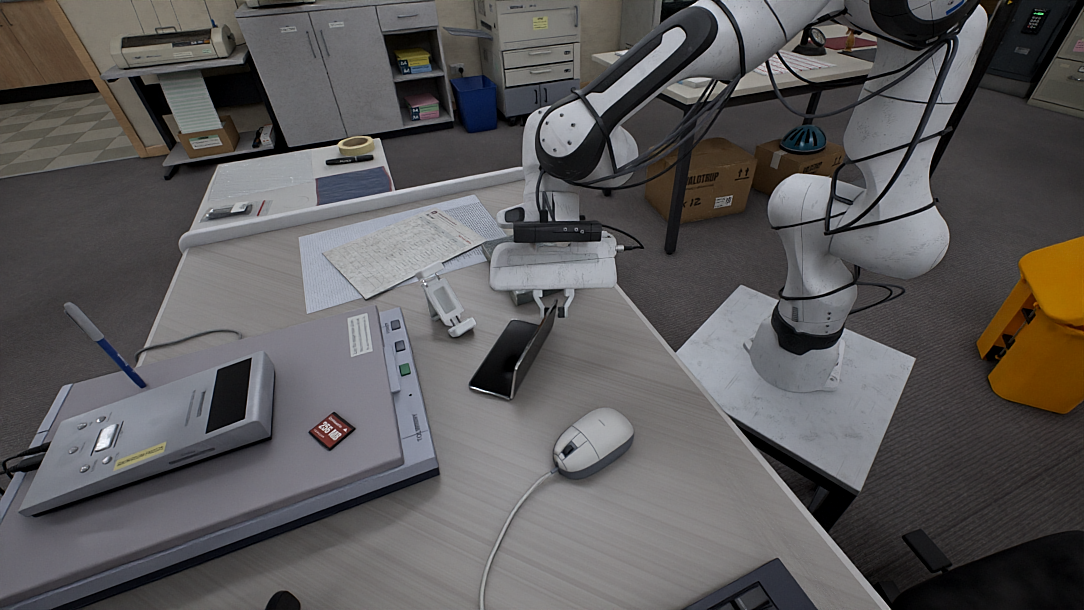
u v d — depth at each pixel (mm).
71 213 2701
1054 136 3155
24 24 4344
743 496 542
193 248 1011
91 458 497
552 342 751
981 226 2286
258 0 2741
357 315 714
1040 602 630
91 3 2807
